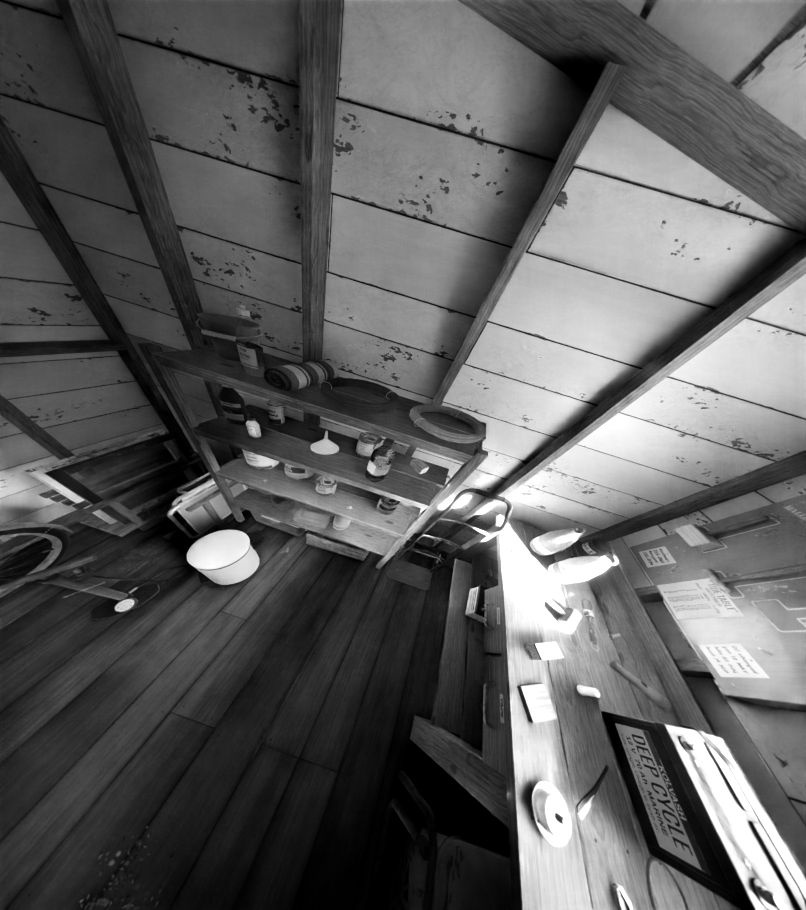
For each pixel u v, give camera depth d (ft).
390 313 2.715
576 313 2.307
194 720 3.141
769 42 1.084
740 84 1.248
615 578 3.728
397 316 2.719
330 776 3.039
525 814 1.702
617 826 1.763
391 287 2.534
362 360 3.225
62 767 2.646
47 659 3.234
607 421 2.992
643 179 1.683
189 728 3.068
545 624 2.907
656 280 2.015
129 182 2.231
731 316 1.881
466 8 1.416
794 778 1.941
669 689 2.596
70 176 2.536
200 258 2.799
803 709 1.999
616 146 1.617
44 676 3.114
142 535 4.820
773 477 2.855
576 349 2.518
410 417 2.536
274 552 5.215
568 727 2.160
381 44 1.564
